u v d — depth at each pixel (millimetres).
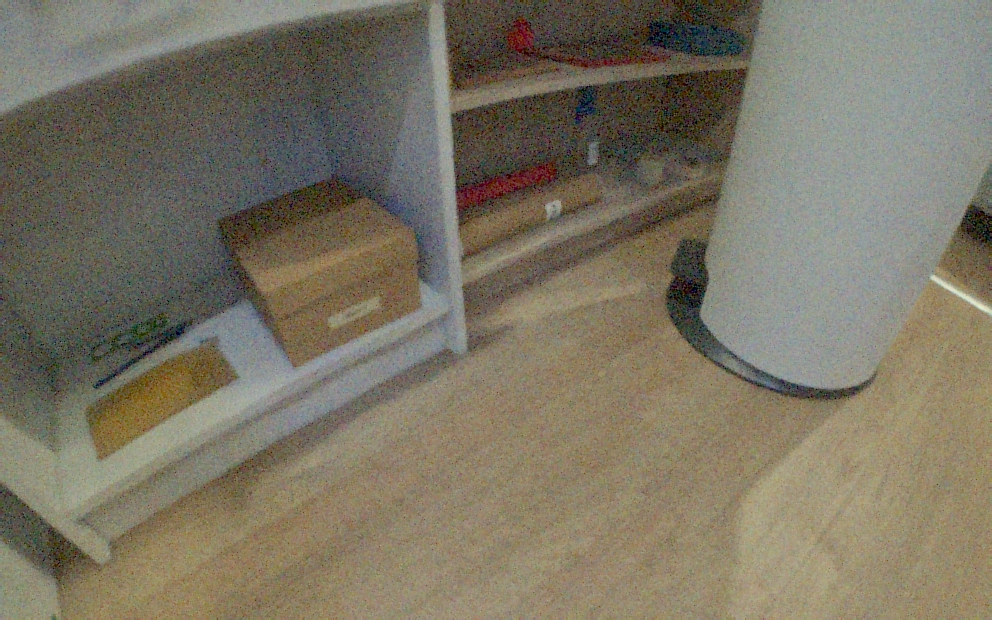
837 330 604
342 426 669
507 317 821
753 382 713
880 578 499
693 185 1020
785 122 497
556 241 841
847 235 514
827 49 409
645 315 825
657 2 988
